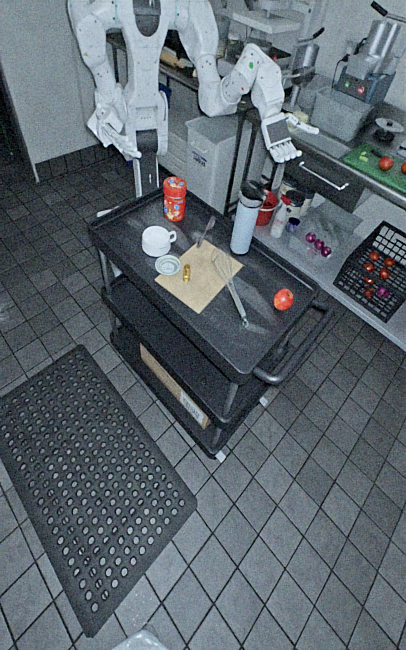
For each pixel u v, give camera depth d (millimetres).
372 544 1429
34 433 1552
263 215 2272
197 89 2070
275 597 1282
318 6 1912
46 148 2709
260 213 2263
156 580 1274
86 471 1468
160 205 1362
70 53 2451
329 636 1228
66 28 2343
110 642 1154
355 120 1803
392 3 1741
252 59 966
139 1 1096
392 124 1812
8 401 1621
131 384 1764
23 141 2542
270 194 2346
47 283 2132
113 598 1217
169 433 1627
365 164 1590
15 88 2315
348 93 1768
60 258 2285
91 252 2357
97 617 1181
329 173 1681
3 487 1407
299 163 1783
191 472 1527
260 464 1584
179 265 1113
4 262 2204
